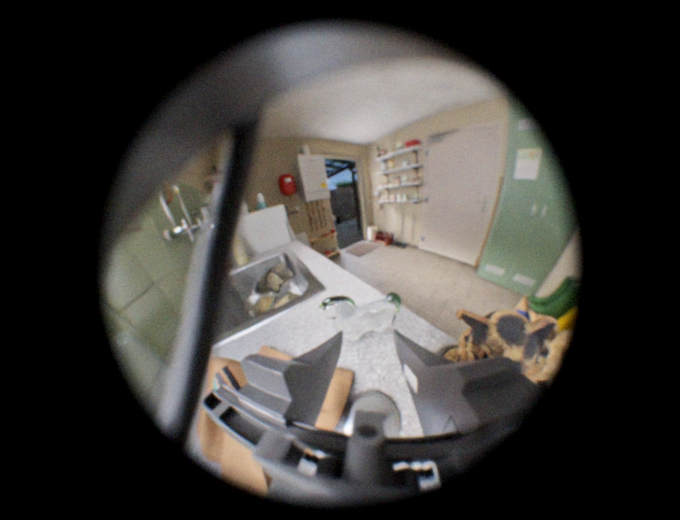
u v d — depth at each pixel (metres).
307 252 0.608
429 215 1.878
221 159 1.078
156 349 0.132
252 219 0.690
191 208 0.476
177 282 0.286
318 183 1.721
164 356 0.143
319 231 2.378
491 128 0.614
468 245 1.484
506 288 0.945
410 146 1.417
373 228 2.896
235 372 0.107
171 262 0.280
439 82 0.491
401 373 0.131
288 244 0.819
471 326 0.052
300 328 0.229
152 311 0.160
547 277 0.520
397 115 1.132
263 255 0.710
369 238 3.112
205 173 0.725
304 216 2.103
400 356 0.075
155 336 0.143
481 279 1.213
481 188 1.046
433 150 1.315
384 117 1.200
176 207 0.347
